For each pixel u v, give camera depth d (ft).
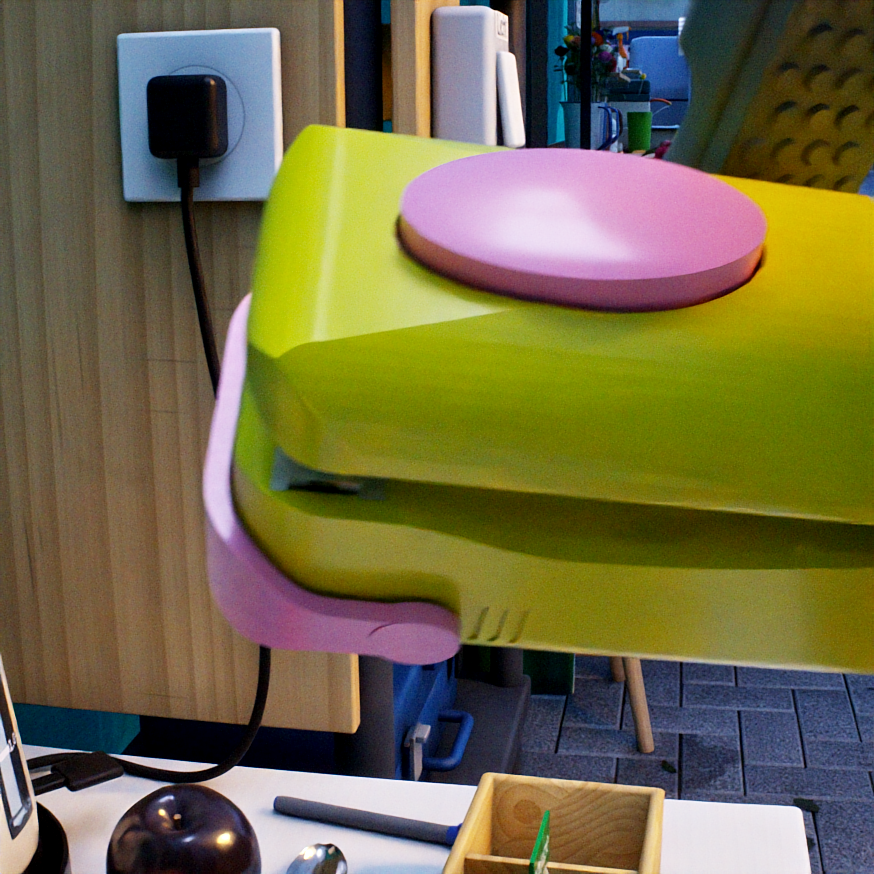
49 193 2.207
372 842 2.104
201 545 2.305
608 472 0.348
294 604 0.393
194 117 2.021
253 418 0.386
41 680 2.426
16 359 2.286
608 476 0.349
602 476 0.349
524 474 0.349
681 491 0.353
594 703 8.246
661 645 0.424
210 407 2.243
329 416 0.337
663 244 0.342
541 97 8.337
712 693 8.352
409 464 0.347
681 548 0.389
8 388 2.302
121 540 2.330
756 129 0.415
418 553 0.382
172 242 2.189
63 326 2.257
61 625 2.391
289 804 2.176
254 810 2.203
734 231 0.347
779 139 0.422
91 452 2.301
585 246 0.340
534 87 8.330
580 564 0.385
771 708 8.120
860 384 0.347
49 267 2.237
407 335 0.336
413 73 2.140
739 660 0.432
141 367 2.249
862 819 6.789
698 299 0.349
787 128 0.420
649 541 0.390
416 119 2.157
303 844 2.098
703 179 0.360
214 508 0.395
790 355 0.346
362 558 0.386
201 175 2.123
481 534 0.379
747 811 2.182
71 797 2.237
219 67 2.078
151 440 2.276
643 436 0.343
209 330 2.117
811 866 6.365
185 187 2.065
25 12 2.143
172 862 1.760
